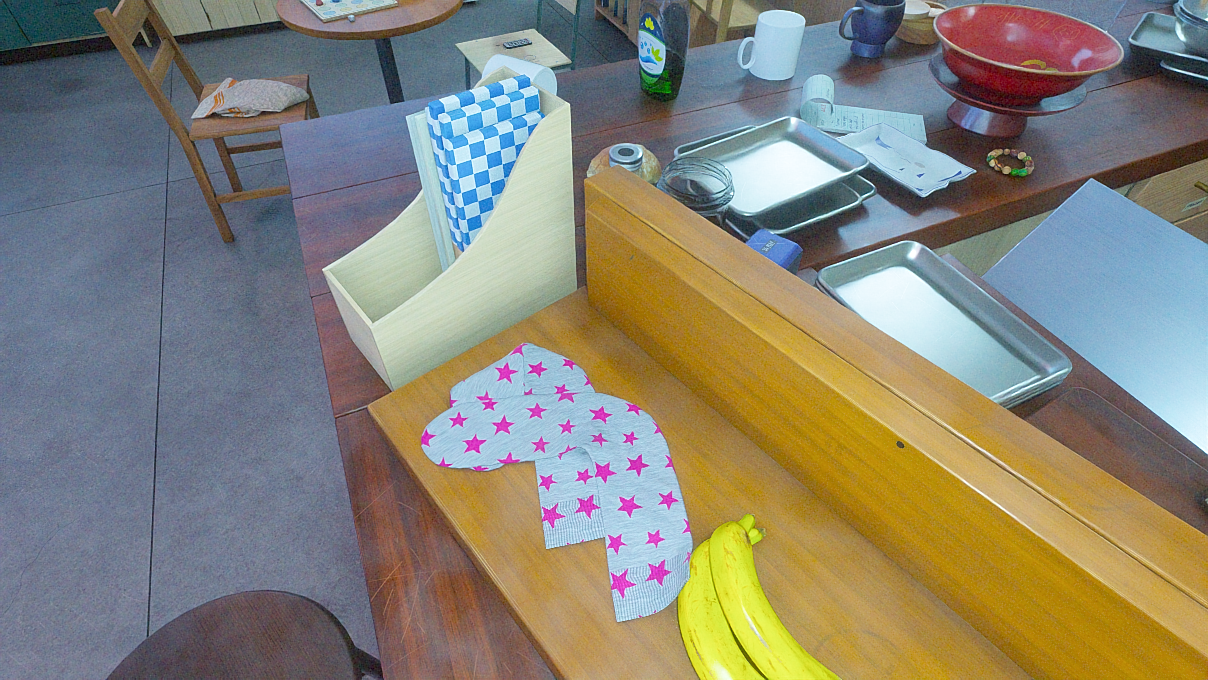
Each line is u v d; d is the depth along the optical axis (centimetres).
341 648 76.5
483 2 432.0
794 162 88.0
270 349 212.0
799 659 40.0
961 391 43.6
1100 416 61.3
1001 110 94.2
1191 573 34.9
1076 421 60.9
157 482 177.3
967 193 91.1
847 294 73.5
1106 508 37.6
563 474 54.1
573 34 258.5
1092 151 99.3
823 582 48.1
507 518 51.5
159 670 74.9
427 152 61.7
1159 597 34.7
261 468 180.7
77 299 228.0
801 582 48.1
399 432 57.2
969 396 43.3
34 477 178.1
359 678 74.9
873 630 45.7
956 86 102.3
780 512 52.0
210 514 170.8
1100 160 97.5
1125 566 35.7
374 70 358.4
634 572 48.2
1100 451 58.6
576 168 94.9
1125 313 71.6
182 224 258.9
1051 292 76.9
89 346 212.4
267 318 222.1
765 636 40.1
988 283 81.9
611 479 53.6
